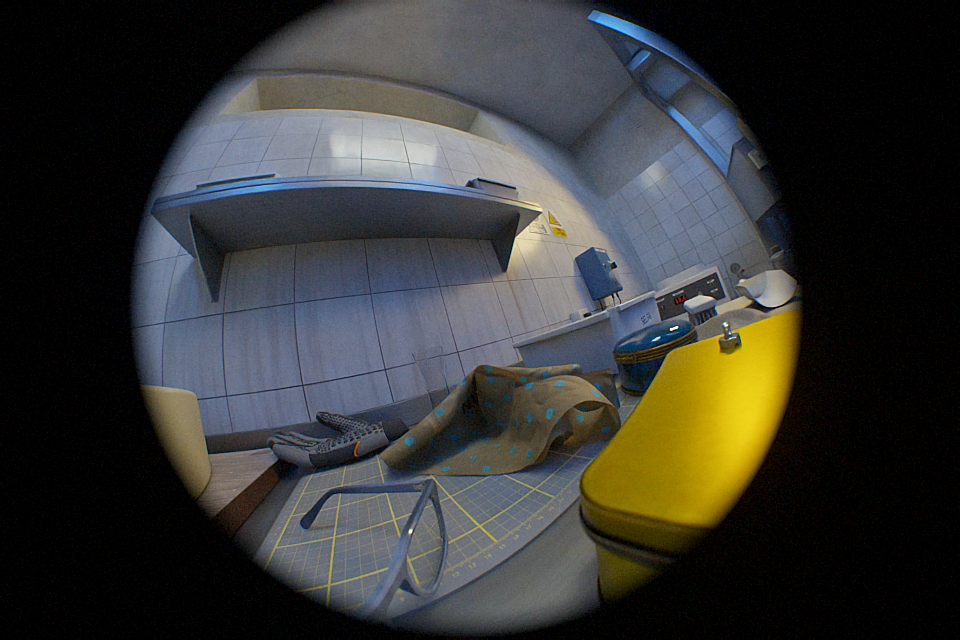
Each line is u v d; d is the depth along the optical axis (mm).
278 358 364
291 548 63
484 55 1066
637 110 1361
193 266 293
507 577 51
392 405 415
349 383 423
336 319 459
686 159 1155
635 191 1730
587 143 2036
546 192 1235
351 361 443
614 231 1700
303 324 417
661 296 1238
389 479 179
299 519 97
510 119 1712
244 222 313
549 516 86
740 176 565
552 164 1593
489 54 1060
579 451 146
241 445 233
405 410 423
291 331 398
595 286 967
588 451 140
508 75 1277
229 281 345
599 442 146
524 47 1004
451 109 1384
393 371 480
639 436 57
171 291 245
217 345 293
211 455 168
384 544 82
